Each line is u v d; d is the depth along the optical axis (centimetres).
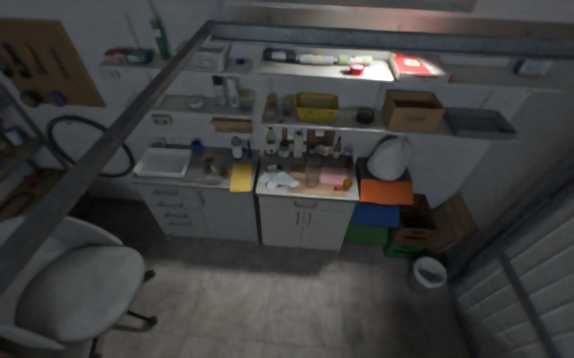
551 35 145.5
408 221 240.2
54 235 178.4
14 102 197.9
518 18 140.8
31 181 228.8
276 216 210.3
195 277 235.5
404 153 185.1
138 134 217.1
